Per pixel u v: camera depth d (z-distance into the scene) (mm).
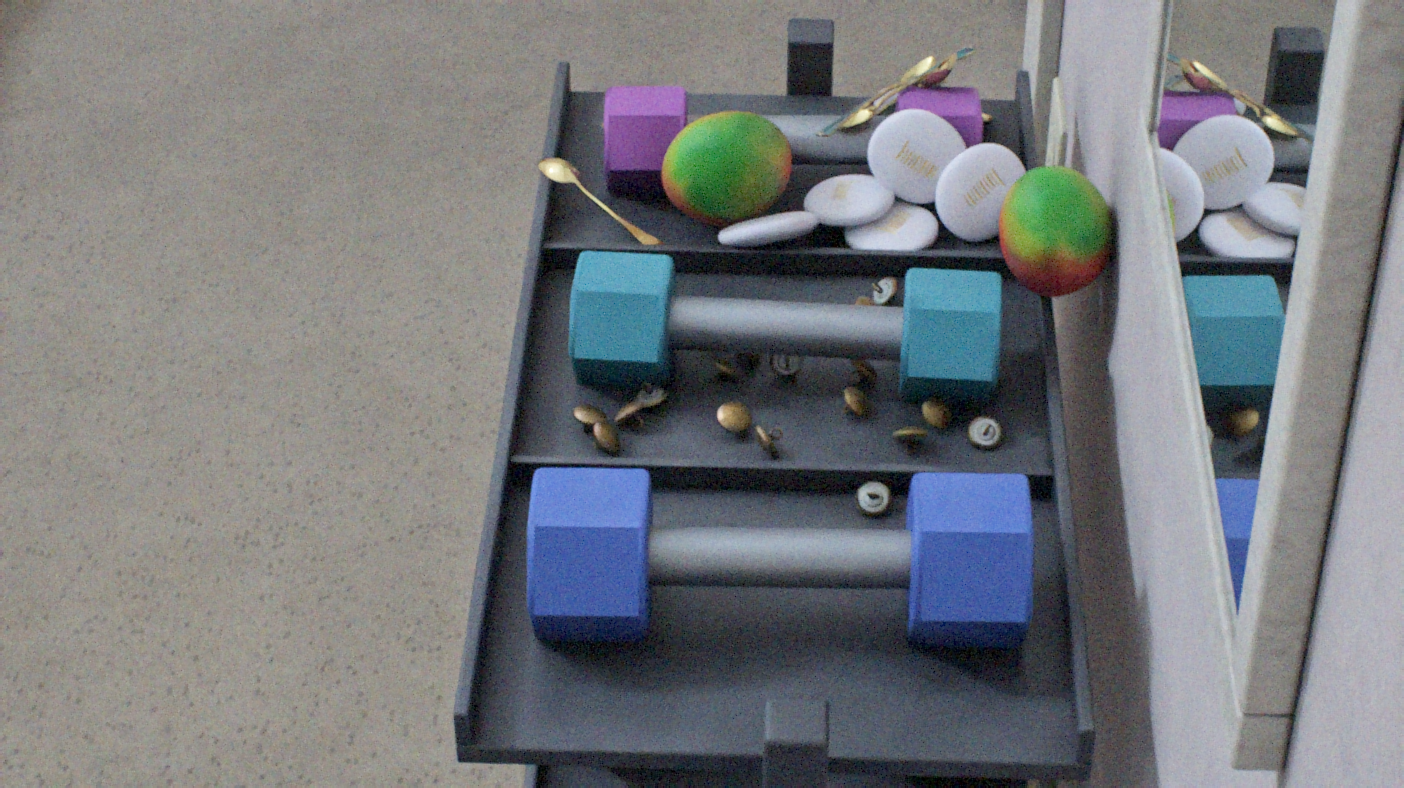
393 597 2132
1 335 2406
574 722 1295
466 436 2291
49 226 2540
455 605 2125
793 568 1317
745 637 1341
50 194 2582
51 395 2337
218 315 2428
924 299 1456
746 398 1492
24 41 2806
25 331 2410
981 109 1725
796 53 1722
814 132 1632
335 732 2015
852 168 1672
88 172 2612
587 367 1481
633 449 1457
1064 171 1492
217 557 2170
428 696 2045
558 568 1296
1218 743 1101
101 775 1982
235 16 2844
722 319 1478
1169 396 1270
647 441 1463
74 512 2215
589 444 1461
